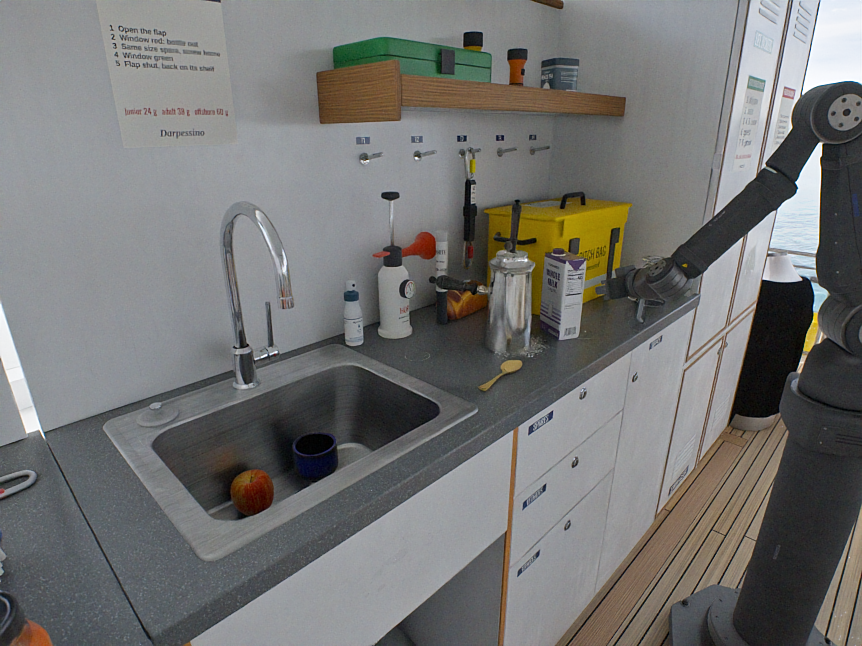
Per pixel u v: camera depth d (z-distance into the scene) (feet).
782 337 7.521
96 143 2.590
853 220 3.005
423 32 3.911
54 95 2.413
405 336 4.004
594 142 5.193
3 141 2.320
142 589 1.780
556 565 3.996
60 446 2.619
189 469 2.916
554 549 3.878
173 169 2.889
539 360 3.578
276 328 3.641
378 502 2.177
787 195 3.031
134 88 2.647
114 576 1.832
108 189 2.682
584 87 5.111
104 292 2.792
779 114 5.517
